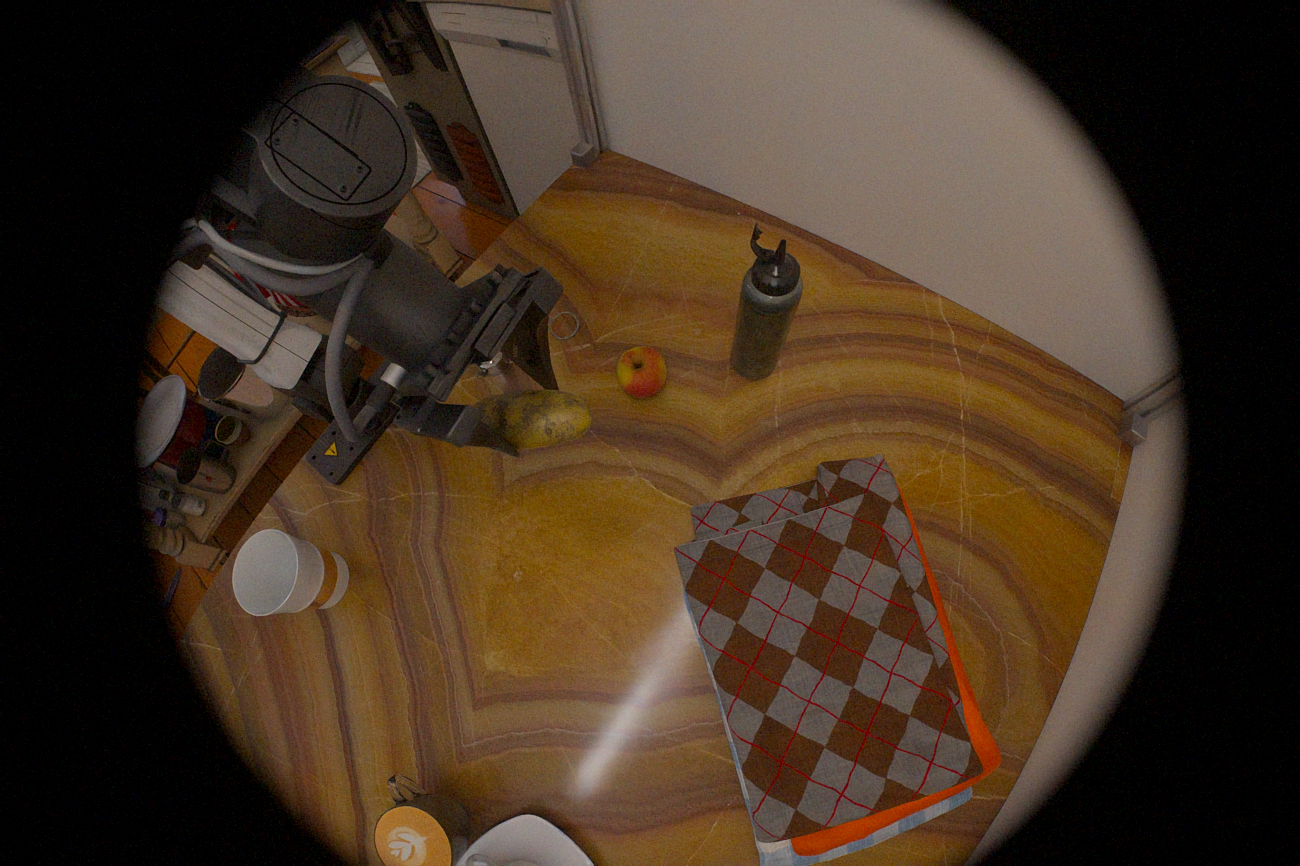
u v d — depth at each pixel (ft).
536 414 1.058
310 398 1.424
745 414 1.806
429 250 4.680
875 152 1.590
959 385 1.795
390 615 1.616
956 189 1.518
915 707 1.336
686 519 1.678
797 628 1.446
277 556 1.544
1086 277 1.447
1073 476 1.636
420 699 1.511
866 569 1.490
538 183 4.502
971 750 1.217
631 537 1.667
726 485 1.712
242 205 0.491
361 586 1.658
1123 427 1.657
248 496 4.648
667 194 2.233
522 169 4.437
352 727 1.482
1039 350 1.829
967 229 1.618
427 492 1.772
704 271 2.055
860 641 1.424
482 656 1.553
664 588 1.600
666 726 1.448
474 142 4.493
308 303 0.676
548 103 3.454
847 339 1.894
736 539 1.579
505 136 4.112
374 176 0.489
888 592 1.447
